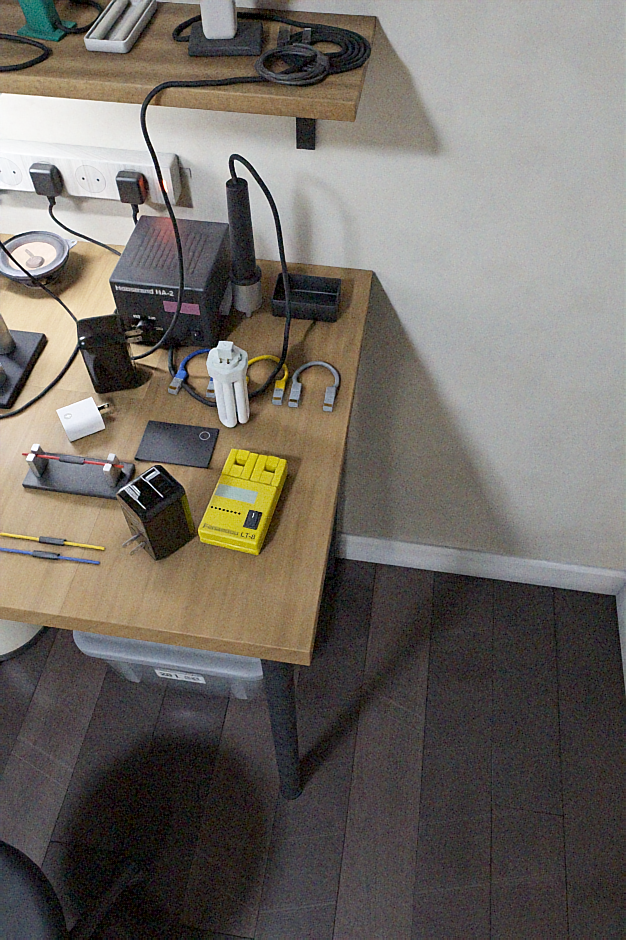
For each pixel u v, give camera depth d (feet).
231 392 2.704
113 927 4.273
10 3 2.638
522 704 5.054
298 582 2.486
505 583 5.609
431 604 5.505
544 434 4.248
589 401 3.971
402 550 5.499
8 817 4.625
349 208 3.229
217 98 2.276
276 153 3.069
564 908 4.331
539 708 5.037
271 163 3.111
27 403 2.950
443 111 2.817
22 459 2.799
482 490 4.793
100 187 3.204
